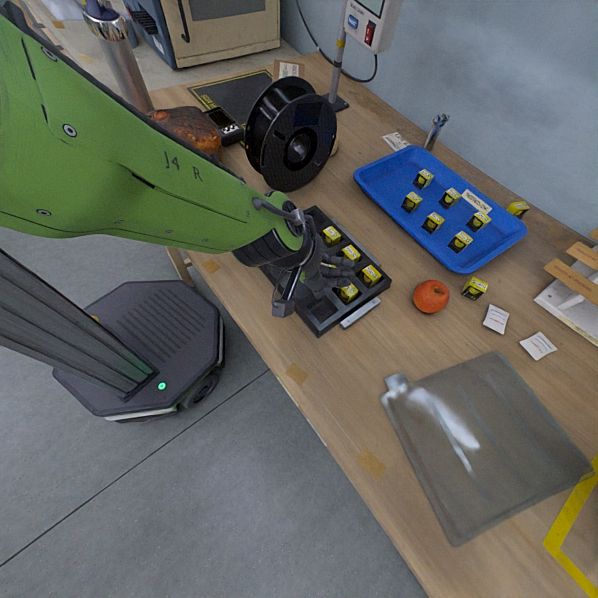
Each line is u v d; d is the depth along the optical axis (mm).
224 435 1162
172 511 1039
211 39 978
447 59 799
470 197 746
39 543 985
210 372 1139
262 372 1297
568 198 746
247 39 1041
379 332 554
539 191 779
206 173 199
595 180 700
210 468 1106
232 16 976
